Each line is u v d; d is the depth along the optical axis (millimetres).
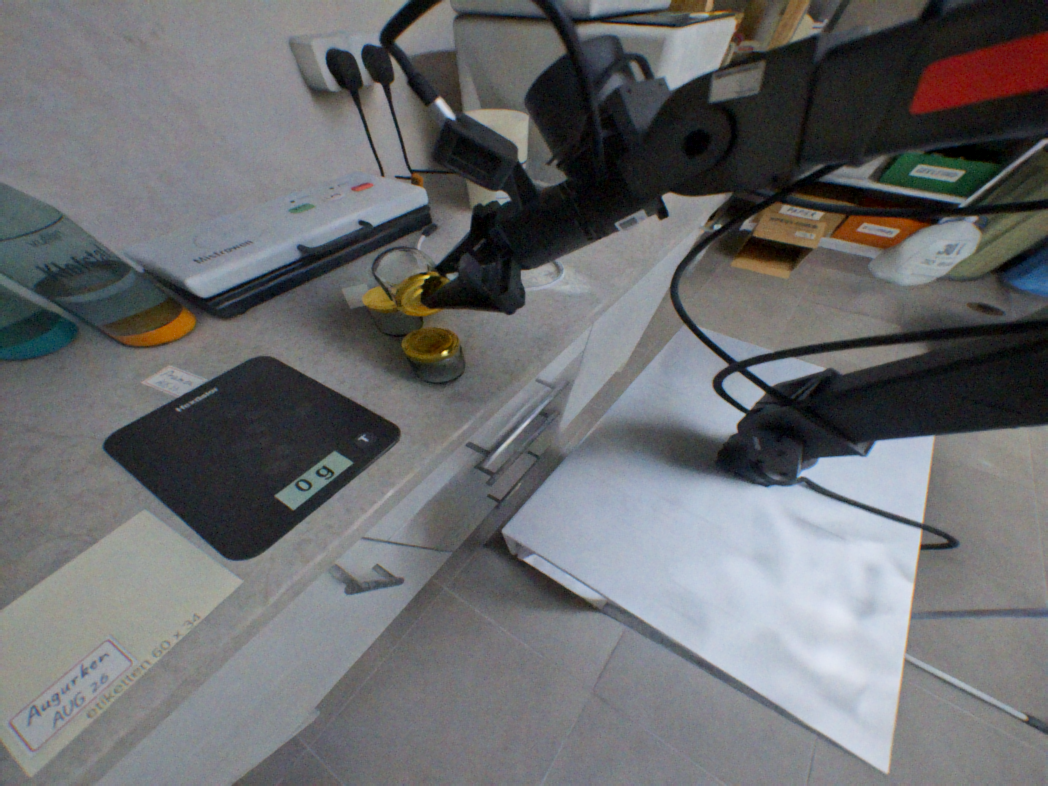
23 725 210
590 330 605
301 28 505
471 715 821
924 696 845
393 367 401
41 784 196
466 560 1036
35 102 379
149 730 229
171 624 243
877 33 123
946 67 118
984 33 109
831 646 271
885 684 257
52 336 403
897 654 268
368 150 680
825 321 1748
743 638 274
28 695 219
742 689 324
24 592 256
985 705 835
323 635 471
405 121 702
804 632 277
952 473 1221
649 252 566
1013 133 120
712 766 770
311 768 766
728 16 525
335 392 356
